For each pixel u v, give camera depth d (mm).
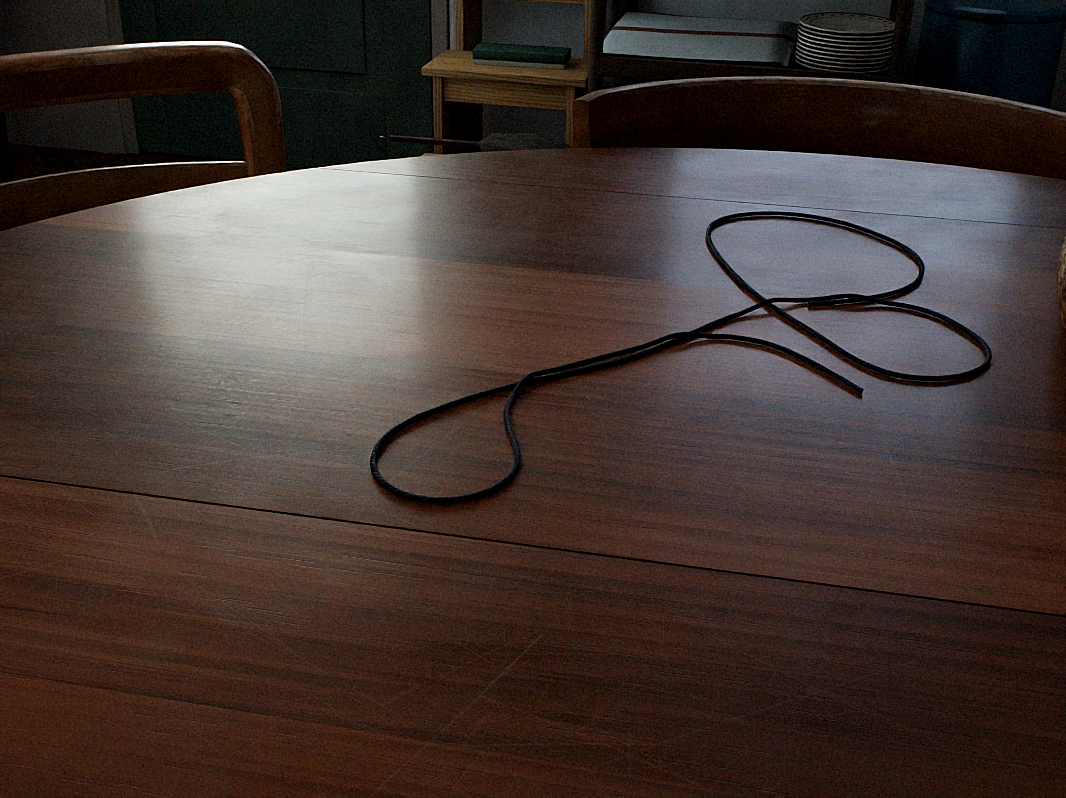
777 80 1247
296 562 578
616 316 822
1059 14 2661
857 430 693
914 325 816
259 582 565
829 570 578
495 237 945
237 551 585
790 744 479
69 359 757
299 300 838
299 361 758
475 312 825
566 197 1026
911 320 823
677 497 631
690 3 3080
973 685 510
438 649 526
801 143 1268
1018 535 605
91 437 675
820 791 458
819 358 771
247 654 521
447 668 515
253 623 539
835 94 1247
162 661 517
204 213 982
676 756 473
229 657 519
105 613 544
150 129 3587
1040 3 2697
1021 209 1015
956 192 1050
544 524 608
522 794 455
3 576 566
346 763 468
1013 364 768
